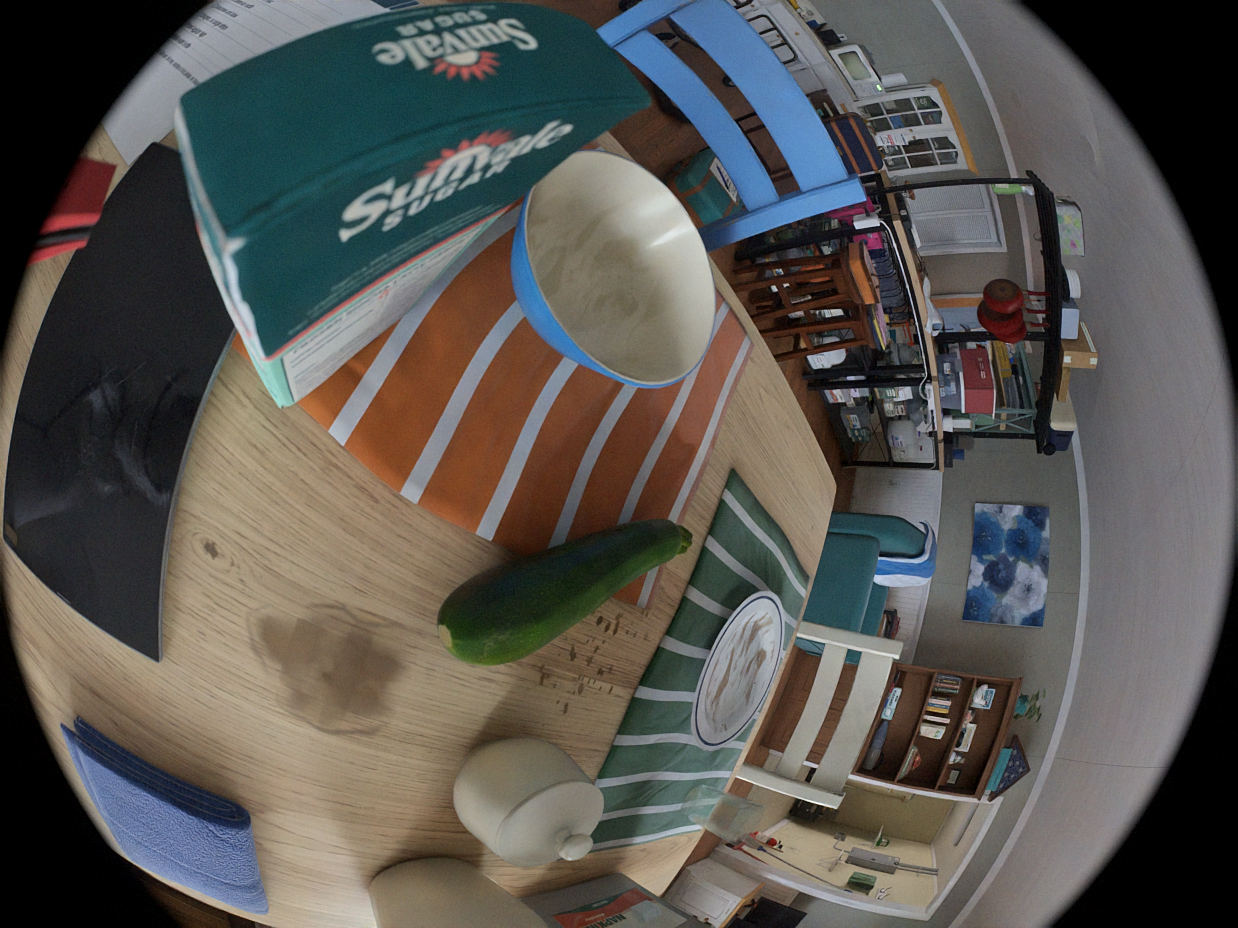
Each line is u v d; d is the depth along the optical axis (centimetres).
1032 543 183.7
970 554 226.0
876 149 122.7
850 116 114.8
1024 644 158.1
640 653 32.9
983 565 211.2
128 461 7.9
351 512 18.0
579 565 22.8
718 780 45.3
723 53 27.0
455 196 6.8
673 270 27.1
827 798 53.9
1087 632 109.4
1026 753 109.8
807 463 55.7
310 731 15.0
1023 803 84.4
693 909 162.9
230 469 13.2
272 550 14.9
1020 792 93.1
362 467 18.4
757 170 41.1
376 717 18.1
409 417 19.7
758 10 130.4
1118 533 89.6
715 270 38.8
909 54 116.8
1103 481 118.6
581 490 27.8
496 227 22.2
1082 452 161.6
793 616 55.1
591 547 24.4
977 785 122.8
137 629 7.6
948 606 221.5
